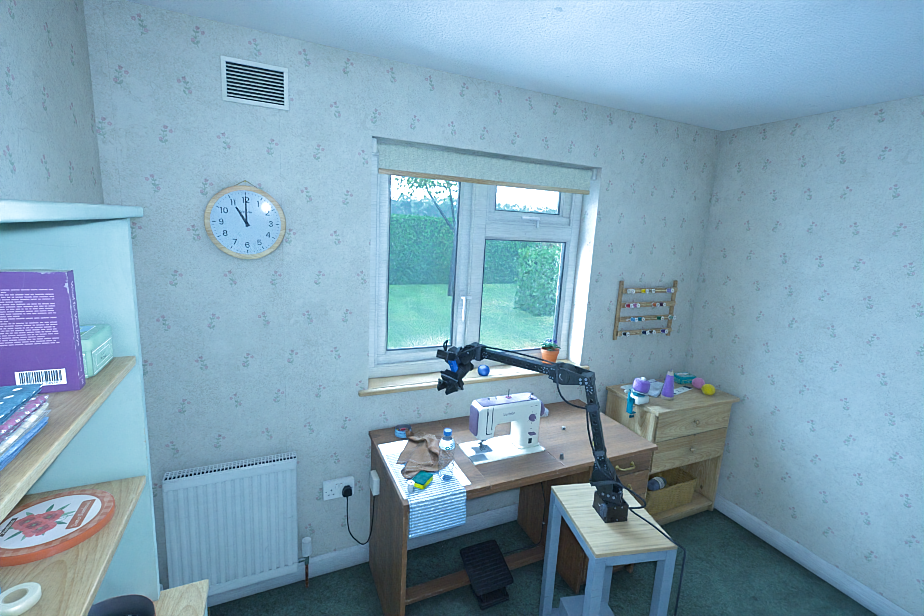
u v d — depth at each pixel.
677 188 2.686
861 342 2.142
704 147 2.716
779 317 2.477
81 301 0.862
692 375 2.867
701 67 1.742
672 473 2.926
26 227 0.808
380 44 1.689
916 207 1.954
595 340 2.640
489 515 2.529
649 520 1.579
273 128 1.708
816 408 2.324
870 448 2.123
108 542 0.770
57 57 1.224
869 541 2.139
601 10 1.336
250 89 1.650
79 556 0.737
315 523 2.098
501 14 1.395
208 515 1.787
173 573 1.772
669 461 2.518
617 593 2.136
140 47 1.497
